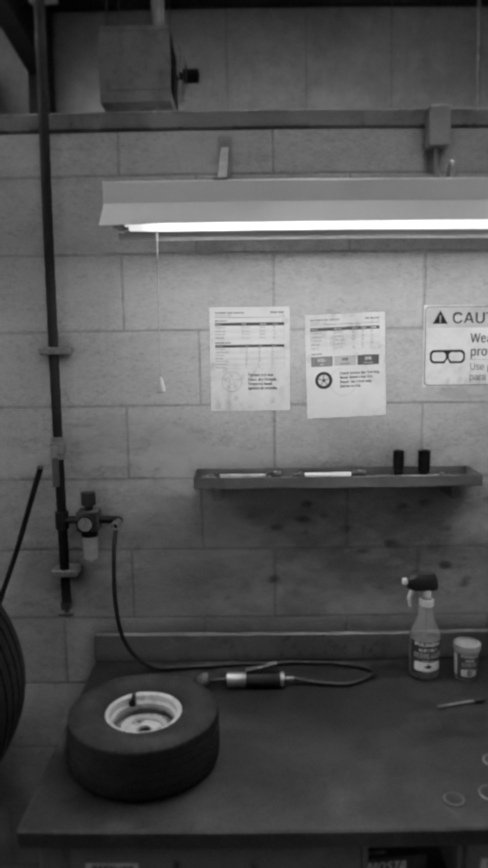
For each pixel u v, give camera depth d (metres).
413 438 1.845
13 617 1.924
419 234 1.580
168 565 1.899
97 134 1.739
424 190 1.414
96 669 1.852
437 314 1.797
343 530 1.882
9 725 1.459
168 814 1.270
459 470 1.855
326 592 1.908
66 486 1.869
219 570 1.901
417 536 1.884
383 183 1.412
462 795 1.310
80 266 1.786
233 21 6.303
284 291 1.792
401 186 1.413
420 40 6.309
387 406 1.834
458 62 6.339
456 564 1.895
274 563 1.897
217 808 1.286
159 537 1.888
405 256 1.778
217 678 1.746
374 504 1.872
